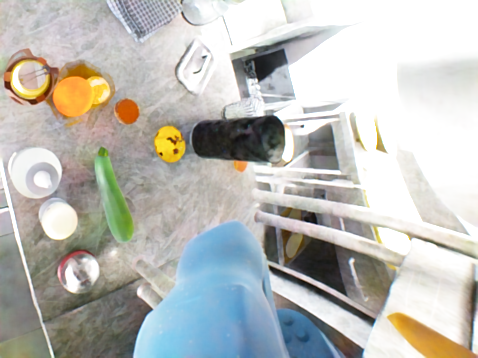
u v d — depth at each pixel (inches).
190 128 23.85
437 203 45.91
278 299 51.99
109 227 18.23
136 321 18.46
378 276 39.36
